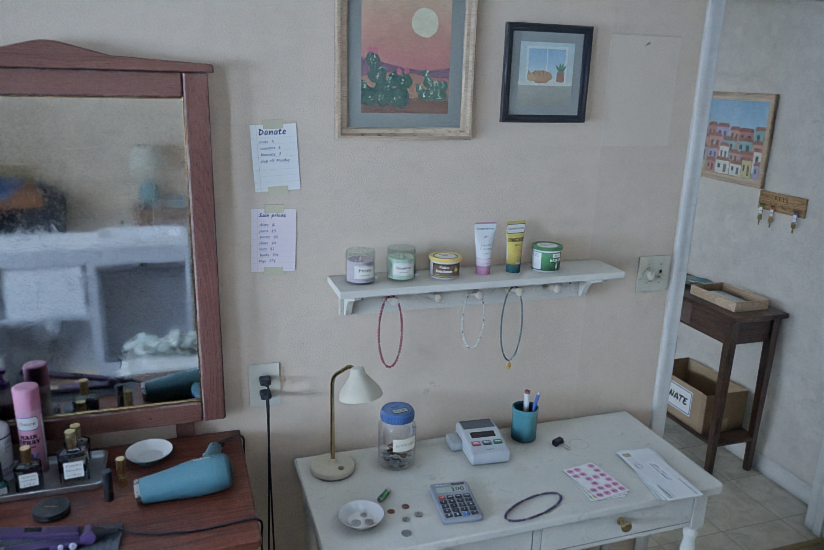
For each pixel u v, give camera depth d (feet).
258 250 5.750
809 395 10.045
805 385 10.099
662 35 6.412
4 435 5.086
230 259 5.704
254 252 5.744
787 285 10.285
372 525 5.283
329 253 5.962
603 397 7.373
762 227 10.654
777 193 10.294
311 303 6.034
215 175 5.484
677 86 6.613
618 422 7.158
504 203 6.366
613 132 6.528
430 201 6.128
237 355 5.949
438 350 6.570
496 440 6.411
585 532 5.881
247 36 5.280
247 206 5.630
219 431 6.087
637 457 6.464
